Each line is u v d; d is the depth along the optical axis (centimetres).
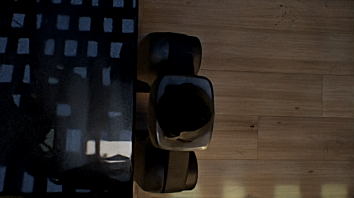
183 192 124.8
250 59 130.1
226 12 129.4
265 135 129.9
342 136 134.4
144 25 124.8
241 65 129.5
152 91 49.3
